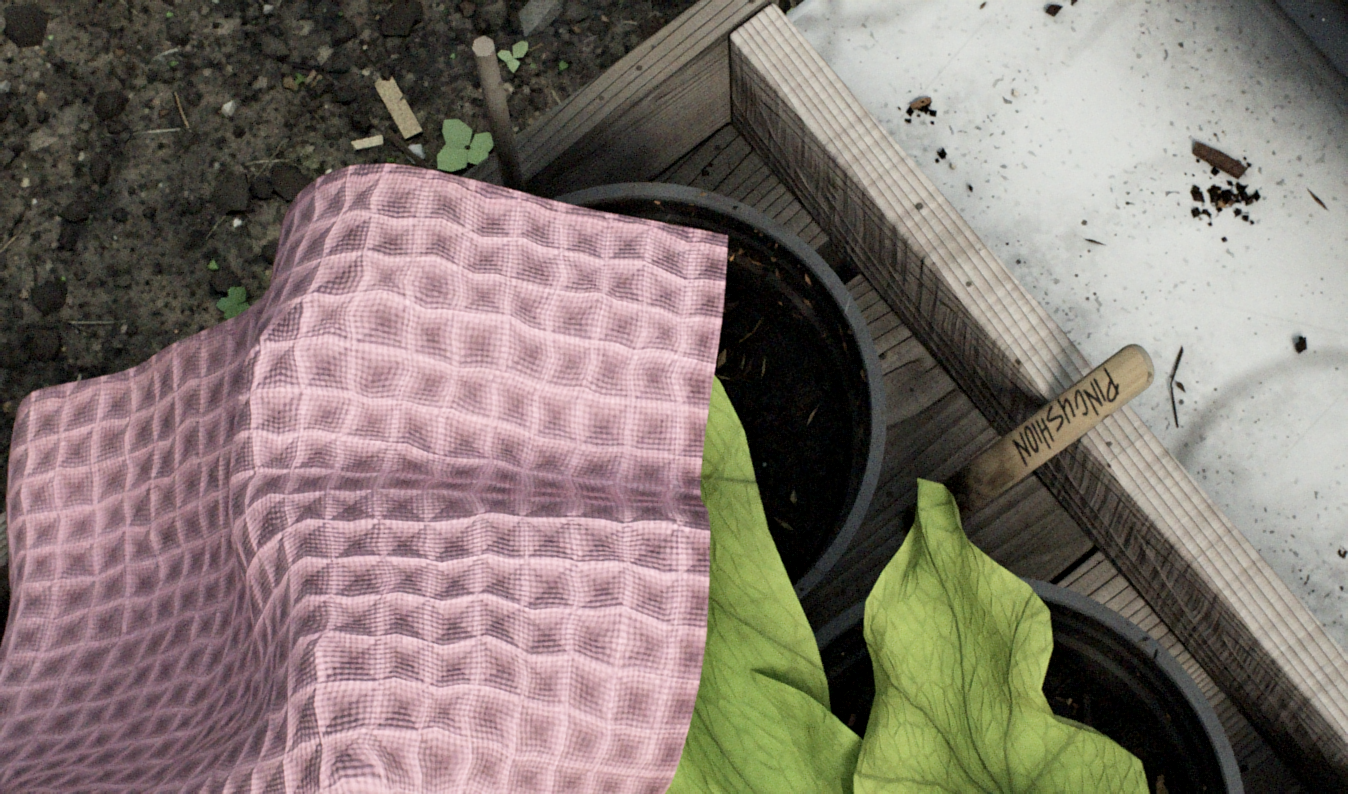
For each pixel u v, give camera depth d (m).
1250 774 0.701
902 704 0.553
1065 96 0.772
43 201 1.566
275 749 0.519
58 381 1.540
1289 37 0.720
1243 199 0.762
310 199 0.577
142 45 1.590
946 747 0.551
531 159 0.694
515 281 0.566
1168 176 0.765
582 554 0.534
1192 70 0.773
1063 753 0.543
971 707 0.544
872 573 0.717
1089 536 0.720
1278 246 0.759
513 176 0.654
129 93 1.582
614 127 0.703
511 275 0.566
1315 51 0.714
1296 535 0.738
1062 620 0.632
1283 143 0.767
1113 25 0.777
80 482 0.651
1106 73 0.773
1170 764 0.642
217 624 0.606
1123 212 0.763
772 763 0.565
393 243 0.561
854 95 0.697
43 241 1.559
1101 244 0.760
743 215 0.649
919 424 0.727
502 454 0.559
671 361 0.569
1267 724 0.696
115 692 0.619
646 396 0.567
